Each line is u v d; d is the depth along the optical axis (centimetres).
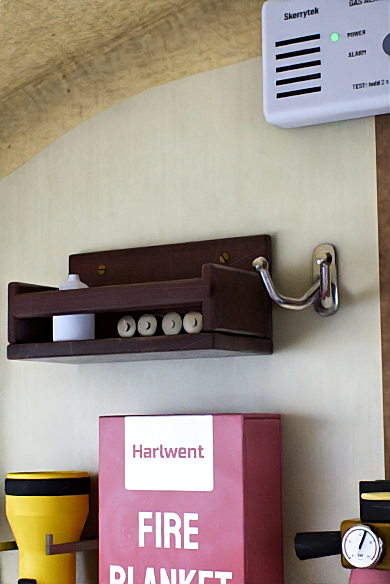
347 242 77.1
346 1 75.4
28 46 83.7
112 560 78.4
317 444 77.1
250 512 74.4
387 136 76.3
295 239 79.1
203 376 81.9
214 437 75.3
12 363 90.4
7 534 89.3
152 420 77.7
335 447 76.4
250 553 74.1
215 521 74.7
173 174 84.4
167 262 83.0
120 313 84.7
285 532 77.7
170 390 83.1
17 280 90.8
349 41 75.1
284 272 79.3
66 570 81.7
